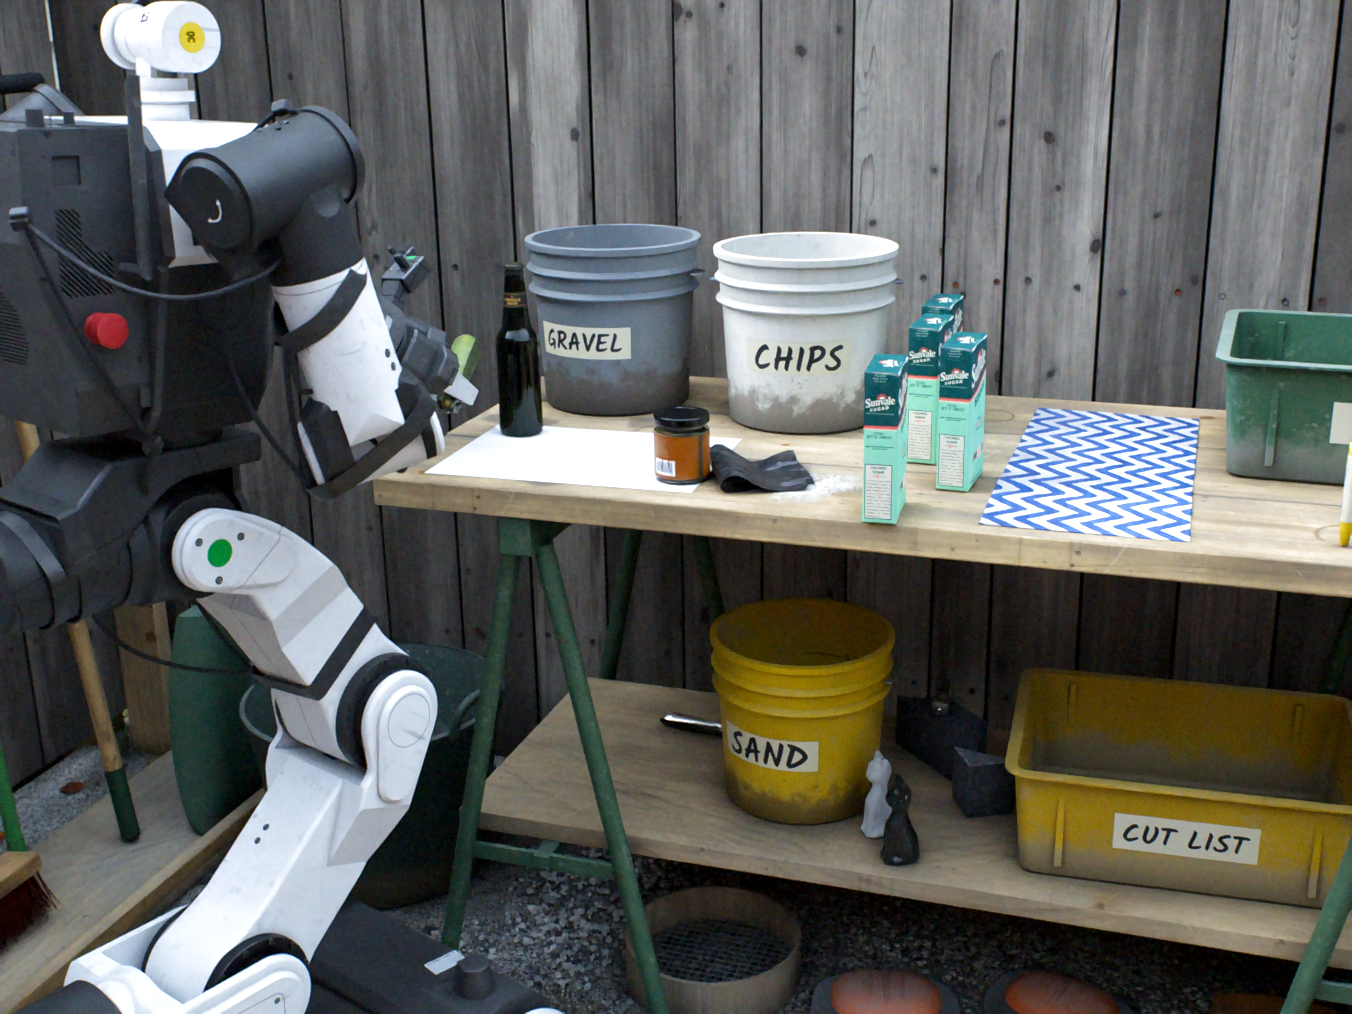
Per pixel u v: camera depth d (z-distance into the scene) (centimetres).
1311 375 184.3
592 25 241.2
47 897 244.7
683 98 240.2
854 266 205.3
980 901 196.9
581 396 223.1
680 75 239.3
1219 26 213.9
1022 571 245.6
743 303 209.6
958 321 212.1
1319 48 210.9
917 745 229.8
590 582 270.5
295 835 183.7
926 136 230.5
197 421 156.9
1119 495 185.2
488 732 208.1
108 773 261.4
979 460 191.2
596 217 250.3
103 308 145.4
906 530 177.2
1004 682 252.0
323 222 142.2
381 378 148.7
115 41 155.7
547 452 206.3
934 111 229.1
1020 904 195.3
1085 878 198.3
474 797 211.7
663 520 186.4
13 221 136.2
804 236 226.3
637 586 267.7
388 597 285.2
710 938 239.8
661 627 268.7
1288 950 186.0
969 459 186.6
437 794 243.5
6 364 151.1
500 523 194.4
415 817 242.8
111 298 145.8
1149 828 193.1
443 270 261.8
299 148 140.2
